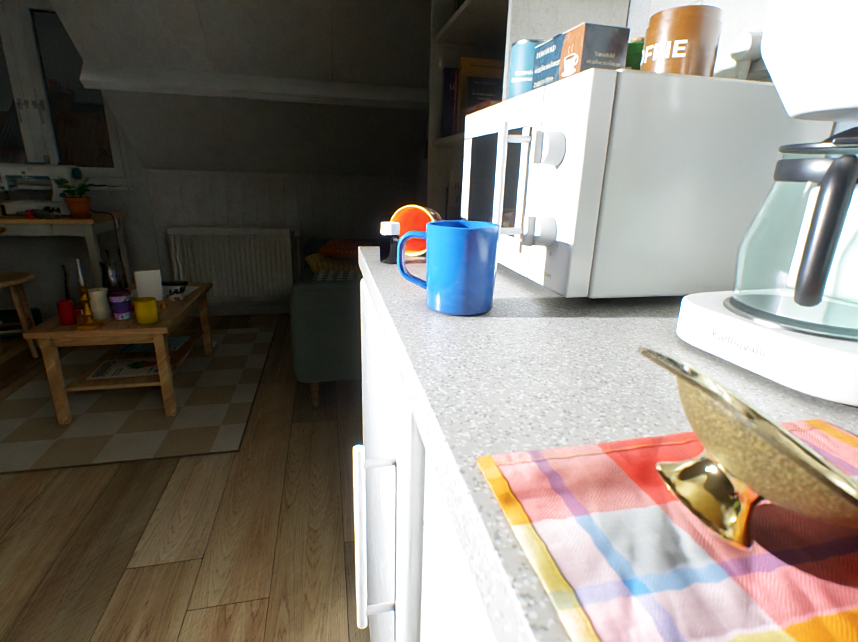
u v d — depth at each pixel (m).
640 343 0.439
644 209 0.524
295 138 2.916
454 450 0.260
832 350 0.316
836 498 0.149
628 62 0.657
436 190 1.804
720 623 0.161
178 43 2.252
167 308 2.106
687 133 0.509
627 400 0.325
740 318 0.381
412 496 0.455
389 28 2.307
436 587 0.404
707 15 0.531
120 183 3.060
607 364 0.387
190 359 2.590
